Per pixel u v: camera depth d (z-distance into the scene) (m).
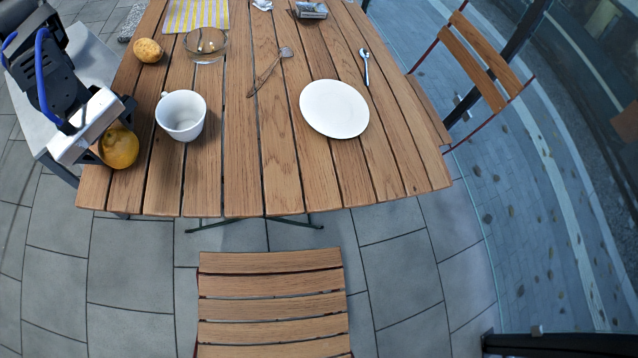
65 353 0.490
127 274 0.802
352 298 0.790
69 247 0.821
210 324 0.420
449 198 1.066
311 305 0.458
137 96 0.477
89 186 0.350
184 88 0.498
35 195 0.938
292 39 0.621
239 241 0.945
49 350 0.469
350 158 0.418
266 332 0.415
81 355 0.510
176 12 0.670
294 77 0.536
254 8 0.707
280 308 0.454
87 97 0.288
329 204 0.364
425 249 0.904
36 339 0.481
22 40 0.194
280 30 0.643
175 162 0.395
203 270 0.503
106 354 0.548
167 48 0.574
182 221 0.980
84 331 0.592
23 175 0.989
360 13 0.742
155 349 0.613
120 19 1.907
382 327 0.691
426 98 0.898
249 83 0.517
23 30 0.197
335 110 0.474
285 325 0.426
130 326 0.659
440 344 0.576
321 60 0.577
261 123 0.456
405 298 0.765
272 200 0.366
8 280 0.617
